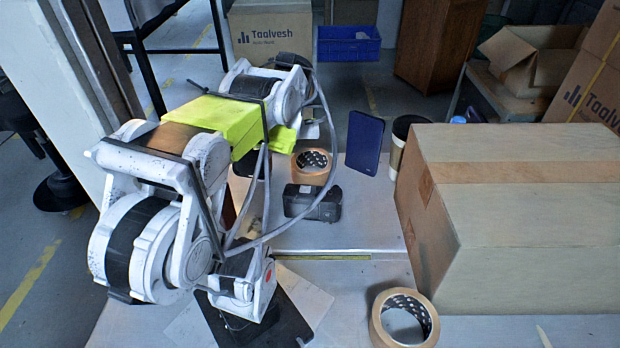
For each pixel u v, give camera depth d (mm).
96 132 364
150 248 215
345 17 3531
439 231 458
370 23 3573
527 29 1379
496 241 395
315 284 568
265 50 1858
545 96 1300
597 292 466
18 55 303
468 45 2374
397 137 665
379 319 471
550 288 458
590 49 937
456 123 588
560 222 414
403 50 2604
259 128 319
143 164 212
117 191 247
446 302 490
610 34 871
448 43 2281
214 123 268
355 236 643
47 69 313
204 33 3729
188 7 4561
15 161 2029
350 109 2413
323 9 4050
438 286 461
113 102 367
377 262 598
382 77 2797
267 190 349
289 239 641
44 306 1312
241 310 446
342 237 642
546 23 2634
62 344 1199
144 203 241
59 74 316
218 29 2672
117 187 246
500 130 570
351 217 680
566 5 2519
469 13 2189
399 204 670
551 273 430
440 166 500
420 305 493
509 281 446
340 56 3021
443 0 2096
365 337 499
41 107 342
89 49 327
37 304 1318
